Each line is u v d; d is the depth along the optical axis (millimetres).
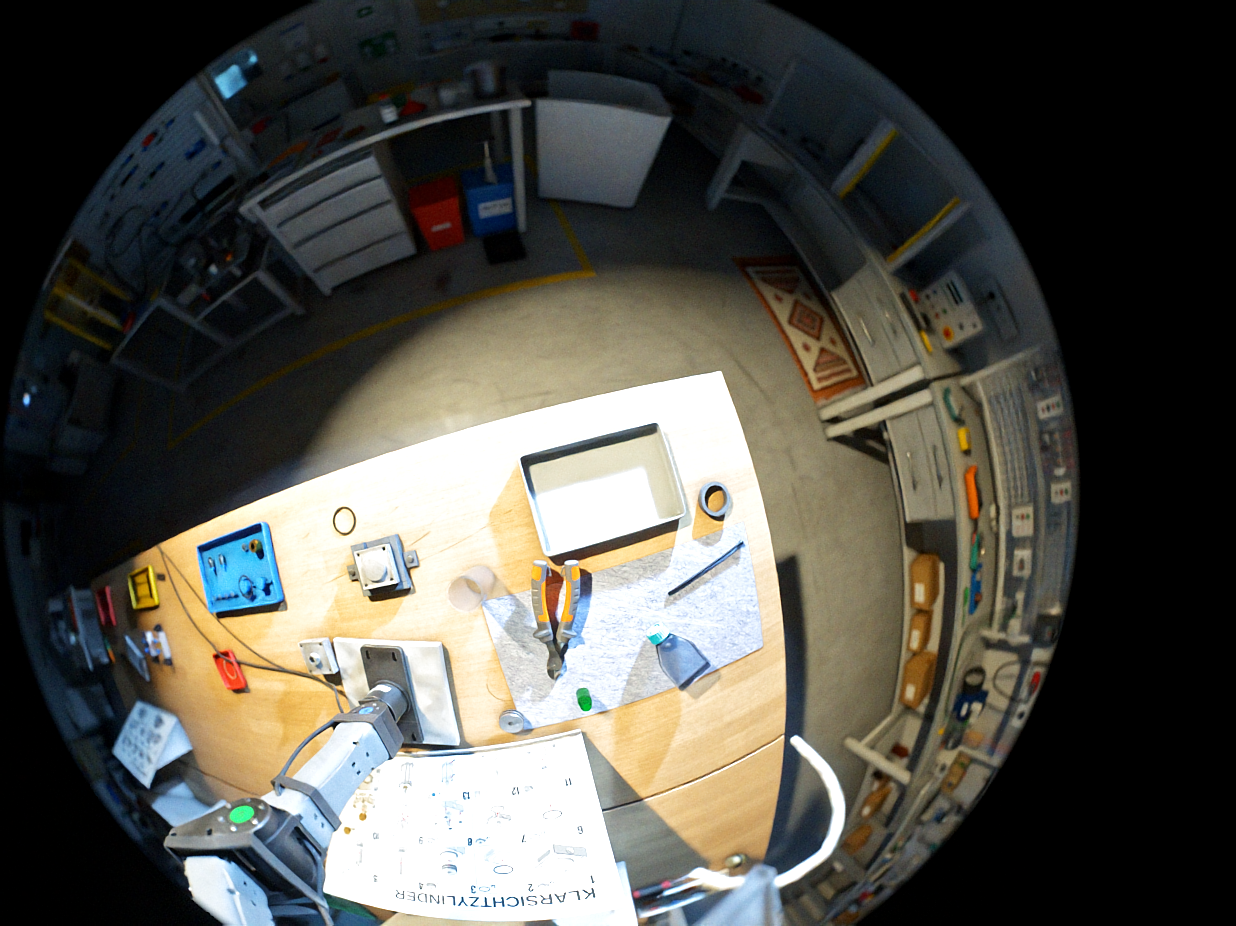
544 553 489
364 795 371
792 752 1226
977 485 523
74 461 1018
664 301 1474
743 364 1445
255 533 505
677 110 1473
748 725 473
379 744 308
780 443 1406
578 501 513
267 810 114
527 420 528
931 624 998
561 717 480
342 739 278
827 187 706
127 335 653
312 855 115
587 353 1441
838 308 1311
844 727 1226
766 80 634
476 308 1465
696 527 512
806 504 1376
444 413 1413
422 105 657
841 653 1290
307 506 514
